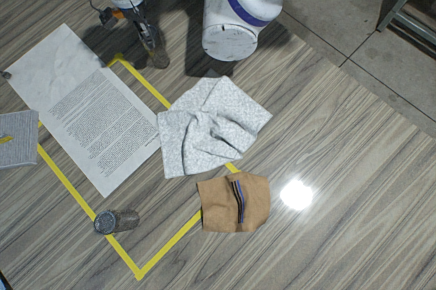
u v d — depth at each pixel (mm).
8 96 974
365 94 878
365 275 741
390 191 794
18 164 870
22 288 797
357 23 1967
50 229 837
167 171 854
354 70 1871
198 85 926
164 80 945
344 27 1966
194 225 809
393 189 794
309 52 933
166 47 980
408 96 1794
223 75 906
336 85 894
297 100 890
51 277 799
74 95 955
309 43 1952
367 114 860
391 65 1861
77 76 975
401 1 1659
